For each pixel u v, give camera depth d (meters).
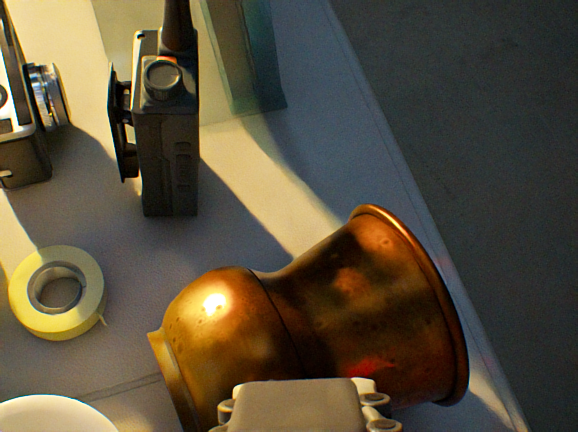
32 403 0.290
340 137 0.485
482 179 1.371
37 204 0.432
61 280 0.411
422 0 1.581
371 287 0.317
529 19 1.596
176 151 0.359
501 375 0.421
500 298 1.254
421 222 0.463
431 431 0.397
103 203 0.438
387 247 0.327
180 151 0.357
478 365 0.420
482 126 1.433
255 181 0.460
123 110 0.354
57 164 0.447
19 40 0.488
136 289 0.414
